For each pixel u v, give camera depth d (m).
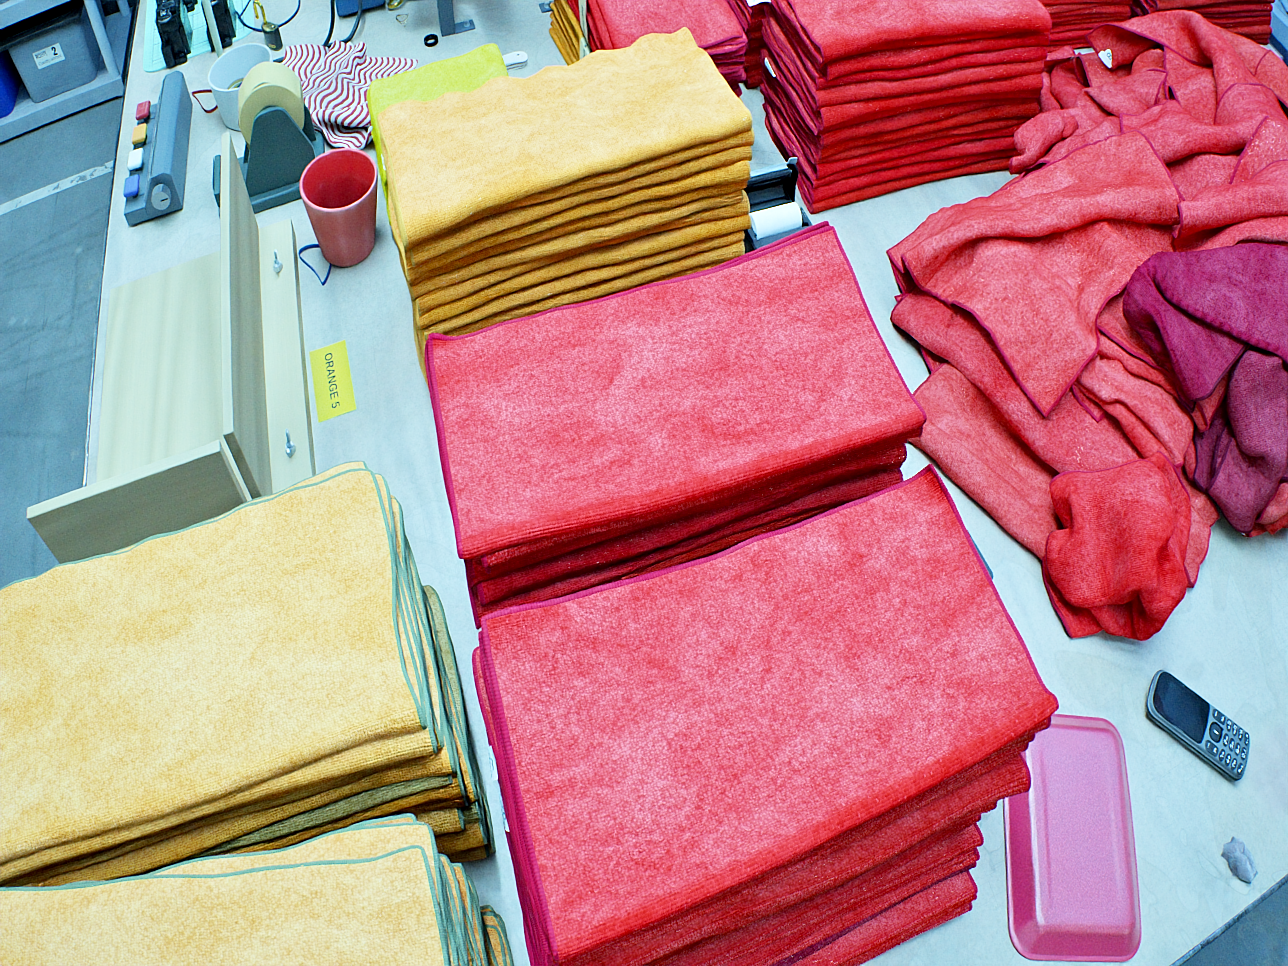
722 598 0.679
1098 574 0.893
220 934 0.535
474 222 0.907
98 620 0.633
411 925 0.542
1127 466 0.913
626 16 1.142
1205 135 1.019
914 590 0.681
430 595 0.827
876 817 0.638
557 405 0.746
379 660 0.632
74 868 0.593
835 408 0.743
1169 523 0.842
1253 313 0.899
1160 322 0.910
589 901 0.566
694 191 0.980
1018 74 1.191
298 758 0.599
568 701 0.629
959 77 1.165
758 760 0.615
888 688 0.640
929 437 1.013
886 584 0.684
